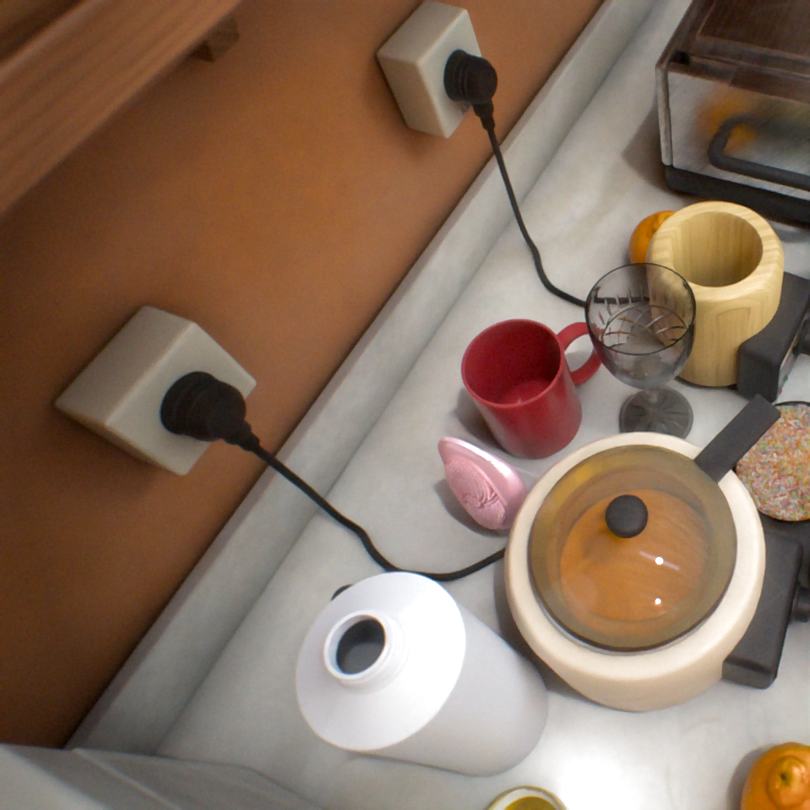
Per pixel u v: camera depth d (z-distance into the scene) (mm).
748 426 526
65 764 351
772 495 595
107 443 453
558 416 615
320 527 626
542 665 566
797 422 617
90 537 461
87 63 191
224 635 572
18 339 388
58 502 435
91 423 408
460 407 682
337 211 576
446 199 704
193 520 533
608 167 833
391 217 637
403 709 348
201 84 441
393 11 568
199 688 564
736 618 473
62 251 396
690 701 551
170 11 207
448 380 697
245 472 567
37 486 421
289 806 474
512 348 642
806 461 600
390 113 598
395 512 632
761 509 592
